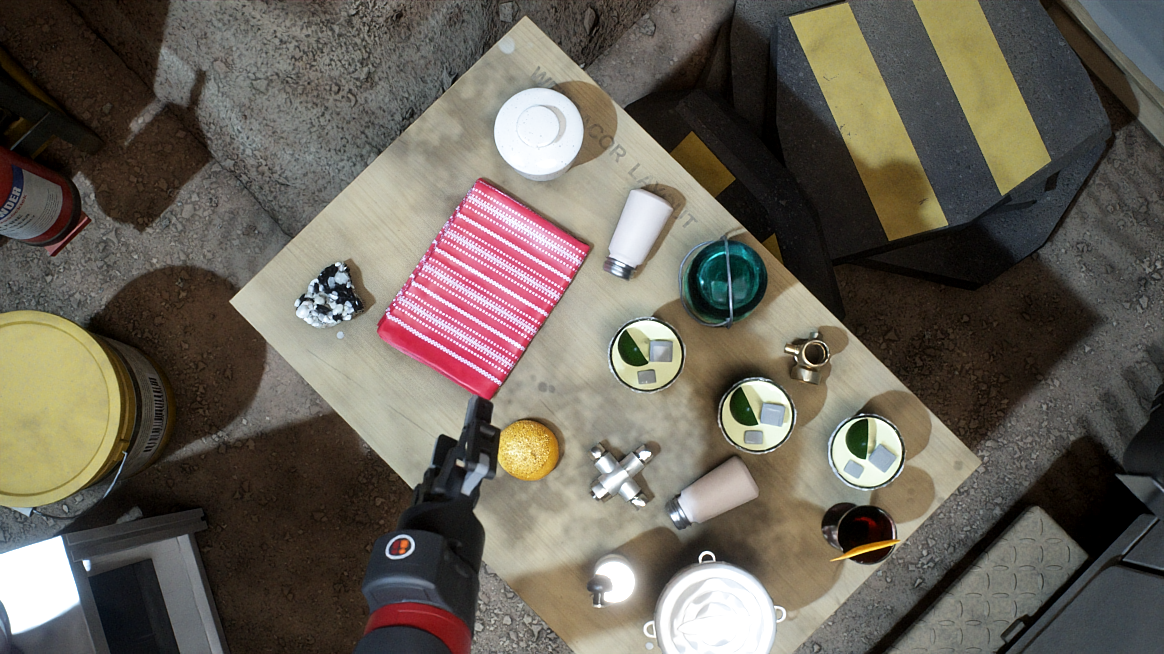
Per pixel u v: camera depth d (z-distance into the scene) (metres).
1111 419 2.455
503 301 1.669
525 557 1.657
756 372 1.669
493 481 1.664
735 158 2.025
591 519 1.659
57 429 2.110
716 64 2.409
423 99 2.322
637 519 1.658
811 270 2.054
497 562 1.657
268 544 2.458
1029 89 2.196
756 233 2.054
